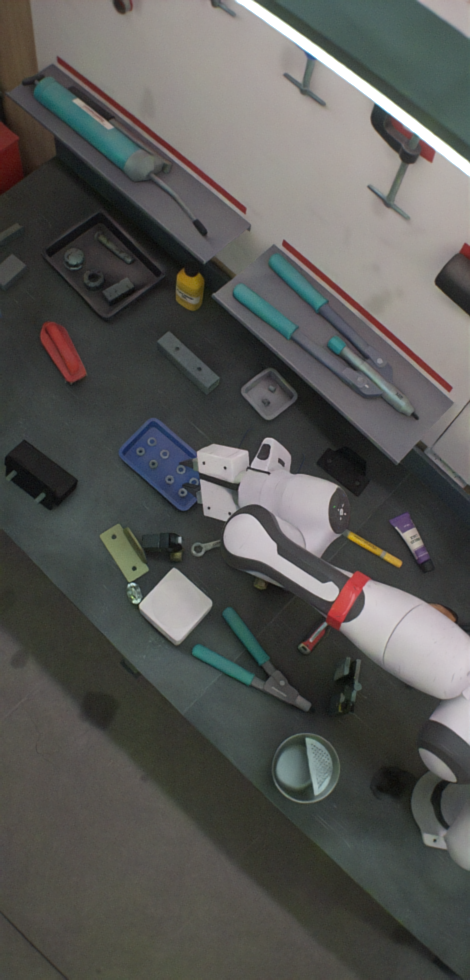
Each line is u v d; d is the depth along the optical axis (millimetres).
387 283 1447
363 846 1641
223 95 1396
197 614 1705
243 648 1749
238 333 1982
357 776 1686
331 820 1653
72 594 1750
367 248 1418
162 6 1329
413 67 426
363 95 1160
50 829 2431
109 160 1653
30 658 2591
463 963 1578
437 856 1646
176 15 1322
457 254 1226
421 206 1243
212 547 1804
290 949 2381
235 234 1622
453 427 1612
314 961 2375
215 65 1350
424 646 1112
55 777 2483
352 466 1894
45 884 2377
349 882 2462
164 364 1938
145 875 2416
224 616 1750
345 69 442
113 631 1734
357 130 1224
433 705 1747
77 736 2529
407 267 1375
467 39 439
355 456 1853
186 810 2490
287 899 2430
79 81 1706
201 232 1564
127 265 2010
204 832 2474
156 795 2496
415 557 1831
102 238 2003
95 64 1612
